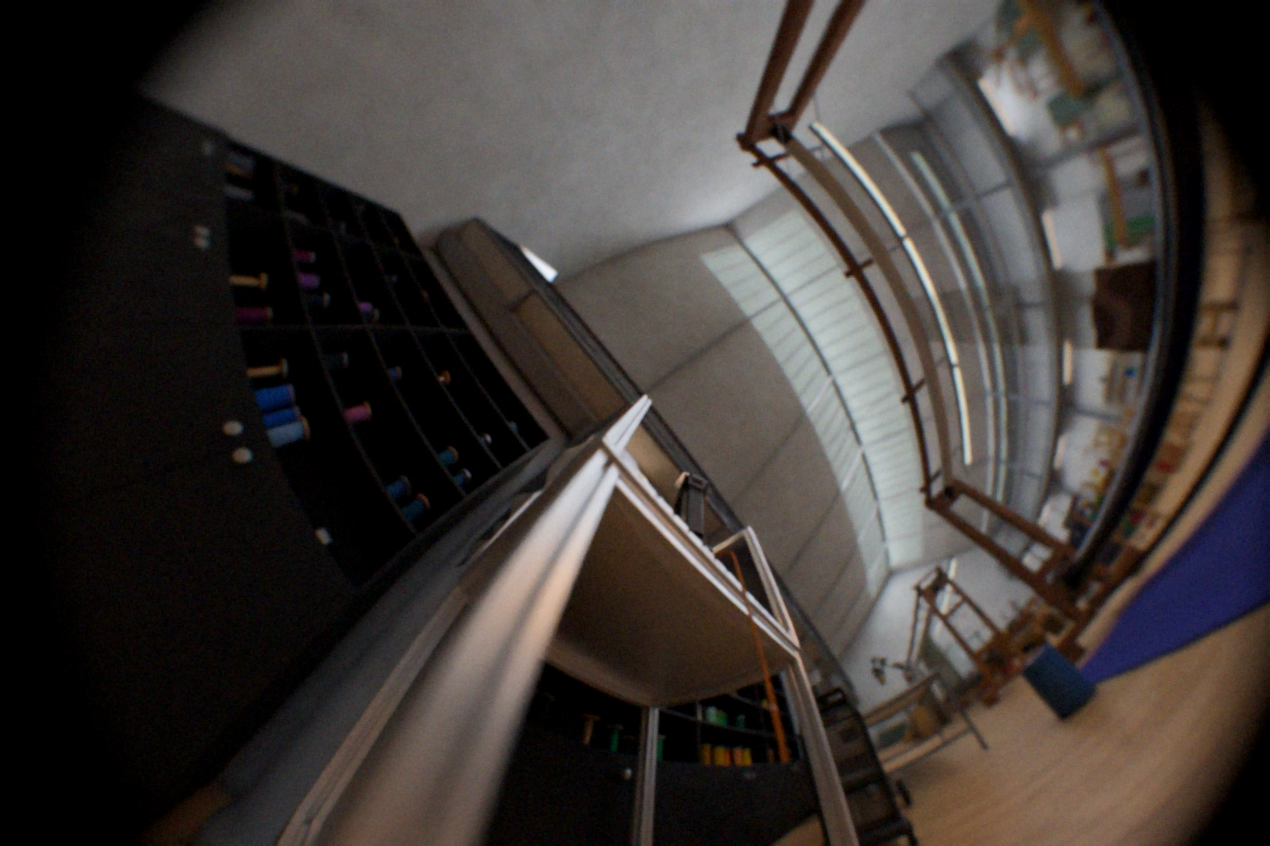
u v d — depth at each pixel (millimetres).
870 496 10297
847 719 617
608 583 510
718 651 605
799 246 6291
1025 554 4051
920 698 1324
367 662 231
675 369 5984
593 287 5313
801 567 8155
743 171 3639
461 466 1092
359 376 631
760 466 7194
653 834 284
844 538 9307
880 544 11320
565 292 5067
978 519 7327
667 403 6096
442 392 958
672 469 2910
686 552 429
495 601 122
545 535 198
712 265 6624
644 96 1075
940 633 6914
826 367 8538
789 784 835
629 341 5711
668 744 882
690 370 6313
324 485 424
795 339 7938
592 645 610
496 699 78
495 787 213
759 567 1025
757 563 1052
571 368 2547
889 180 2958
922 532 9732
